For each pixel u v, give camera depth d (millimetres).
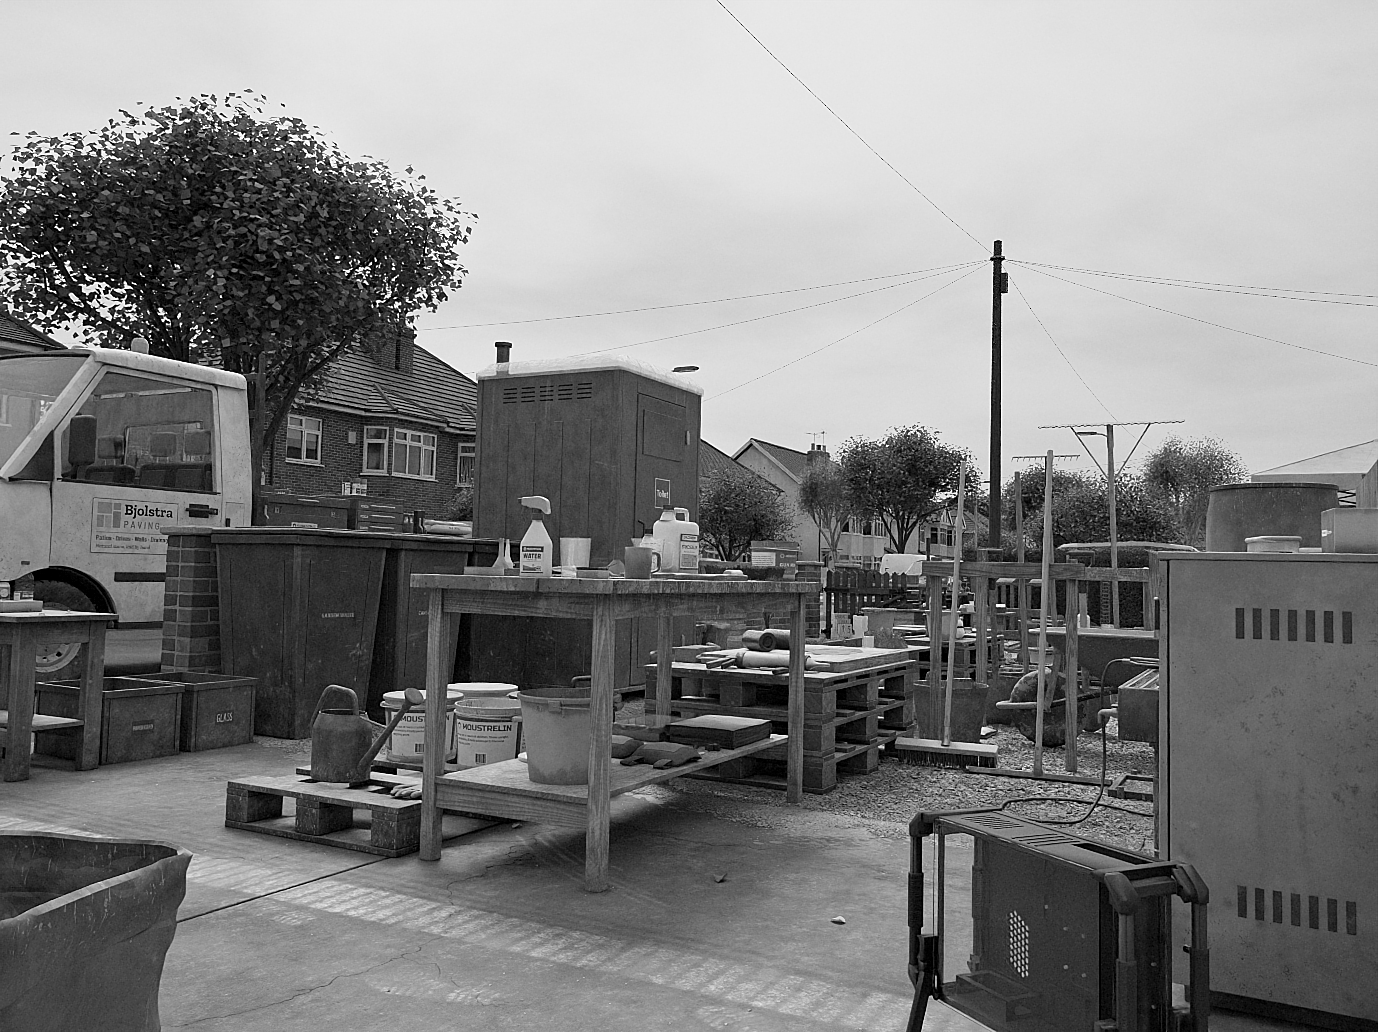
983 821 1922
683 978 2291
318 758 3546
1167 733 2239
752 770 4512
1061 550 18998
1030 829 1869
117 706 4578
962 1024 2093
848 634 6724
